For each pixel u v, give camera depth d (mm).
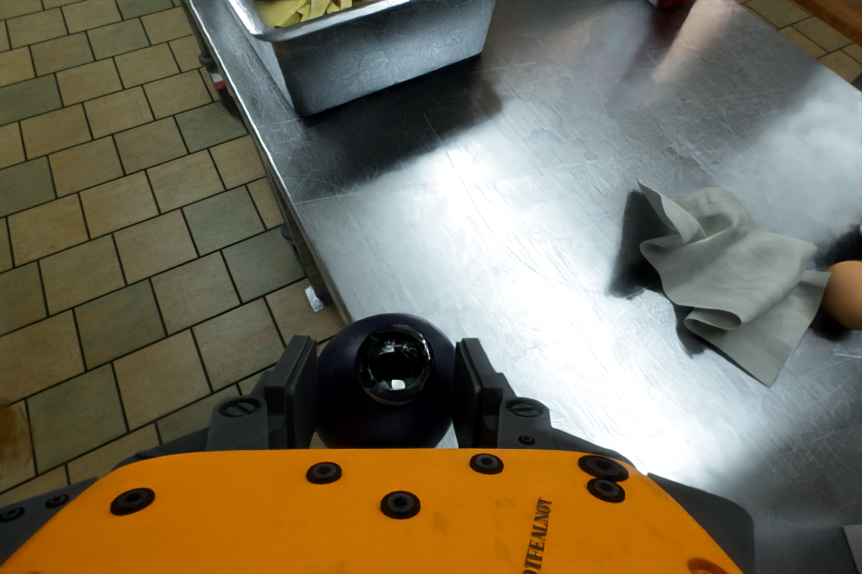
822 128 480
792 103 497
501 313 370
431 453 84
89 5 1927
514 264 391
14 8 1903
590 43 534
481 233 405
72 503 68
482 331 362
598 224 414
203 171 1531
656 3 566
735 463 321
